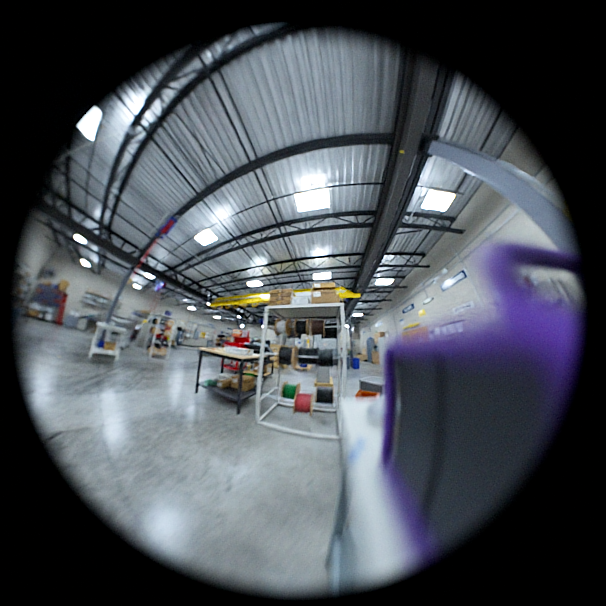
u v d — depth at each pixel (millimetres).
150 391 1078
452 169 757
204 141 854
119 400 595
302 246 3455
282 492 385
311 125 845
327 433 1046
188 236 2731
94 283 2555
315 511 267
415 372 88
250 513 229
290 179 1690
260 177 1627
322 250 3561
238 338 4291
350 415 252
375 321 7755
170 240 2712
